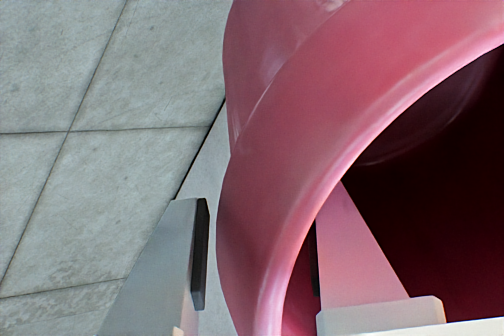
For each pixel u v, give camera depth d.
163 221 0.230
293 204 0.204
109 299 2.501
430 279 0.316
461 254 0.321
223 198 0.234
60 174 2.081
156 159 2.239
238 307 0.229
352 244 0.210
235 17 0.303
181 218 0.230
